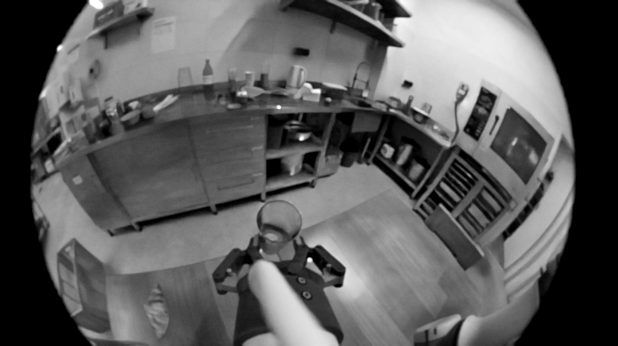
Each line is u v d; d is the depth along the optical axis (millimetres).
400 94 2111
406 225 503
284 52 1278
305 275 136
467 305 225
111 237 689
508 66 494
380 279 345
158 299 182
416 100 1906
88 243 474
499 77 690
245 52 1121
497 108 601
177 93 1008
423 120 1526
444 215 456
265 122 964
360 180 1935
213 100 896
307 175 1579
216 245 1034
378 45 1568
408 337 204
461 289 282
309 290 92
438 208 480
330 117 1206
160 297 190
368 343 210
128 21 334
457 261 381
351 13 878
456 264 365
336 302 295
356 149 2103
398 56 1660
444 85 1451
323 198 1606
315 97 1136
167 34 665
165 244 899
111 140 446
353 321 258
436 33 1205
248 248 177
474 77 1022
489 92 626
